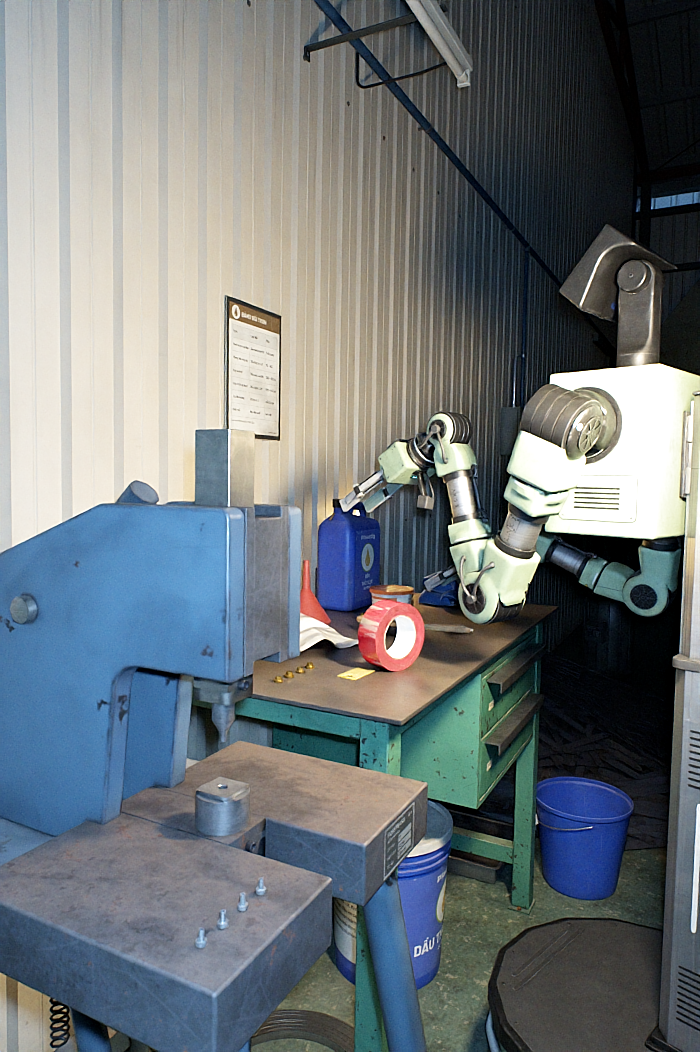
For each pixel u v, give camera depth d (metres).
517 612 1.261
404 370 2.597
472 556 1.259
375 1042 1.126
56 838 0.668
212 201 1.605
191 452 1.579
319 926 0.593
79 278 1.290
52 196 1.232
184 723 0.783
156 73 1.435
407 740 1.602
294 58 1.888
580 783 2.286
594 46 5.475
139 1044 1.041
